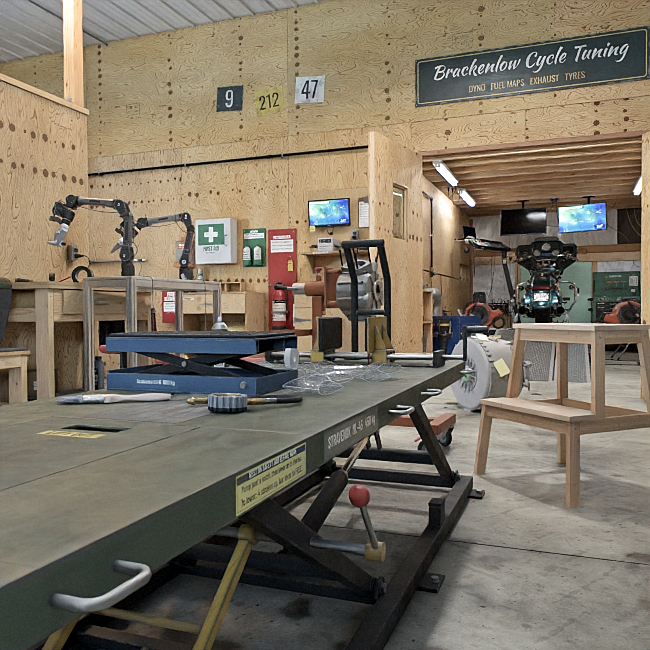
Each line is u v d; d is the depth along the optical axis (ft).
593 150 24.043
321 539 3.854
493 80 18.305
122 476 2.396
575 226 33.983
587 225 33.640
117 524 1.855
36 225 13.225
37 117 13.242
